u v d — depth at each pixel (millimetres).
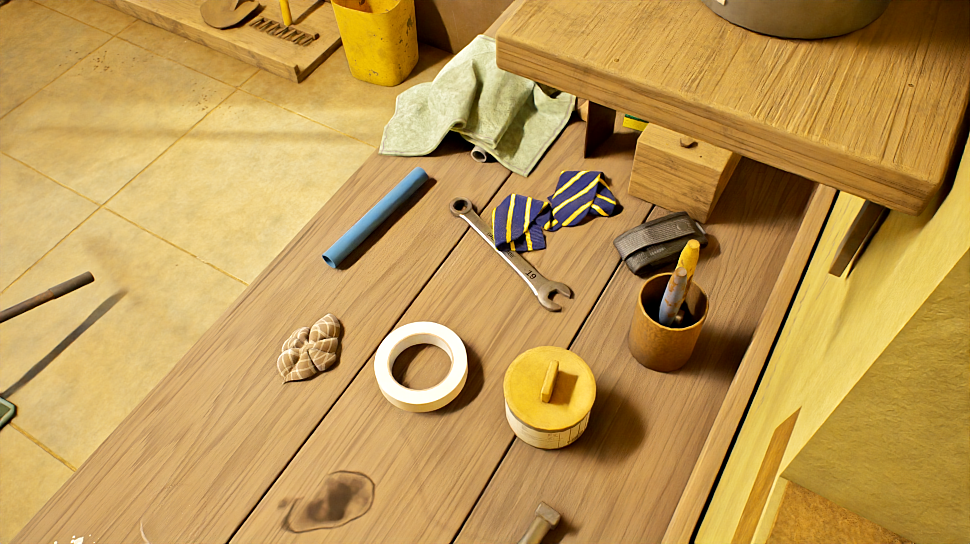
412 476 829
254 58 2576
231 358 928
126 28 2775
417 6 2539
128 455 856
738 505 482
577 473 825
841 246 456
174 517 811
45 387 1883
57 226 2204
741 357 904
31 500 1709
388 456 844
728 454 770
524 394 814
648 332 841
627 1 346
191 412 885
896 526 348
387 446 851
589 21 338
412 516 803
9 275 2101
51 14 2844
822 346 433
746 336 921
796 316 719
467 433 857
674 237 972
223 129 2429
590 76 325
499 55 345
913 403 278
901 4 337
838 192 970
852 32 326
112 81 2594
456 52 2604
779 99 303
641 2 345
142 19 2792
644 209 1048
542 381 822
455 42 2569
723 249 1002
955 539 330
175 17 2678
